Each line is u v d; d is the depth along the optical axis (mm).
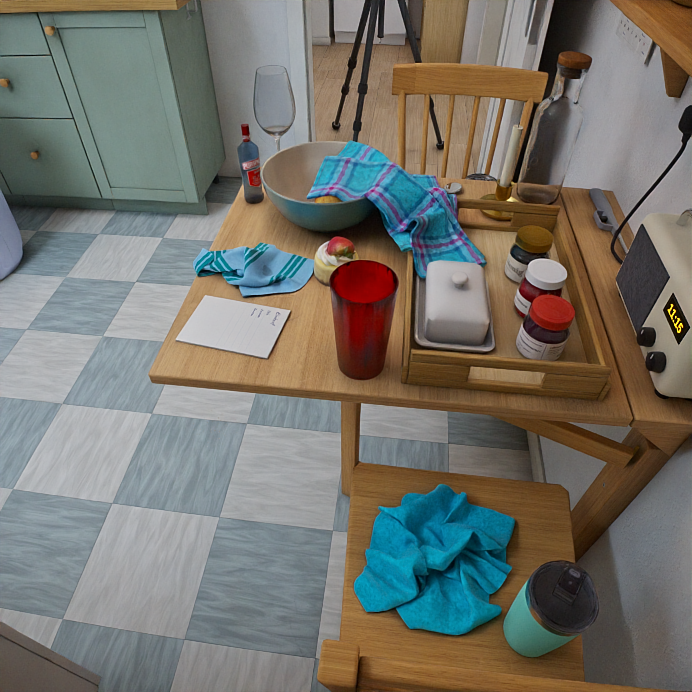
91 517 1346
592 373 657
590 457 1093
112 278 2033
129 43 1769
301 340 772
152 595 1212
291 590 1225
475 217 1004
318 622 1176
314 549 1296
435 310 726
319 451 1494
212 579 1241
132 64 1823
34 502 1372
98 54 1807
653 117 920
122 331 1828
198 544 1301
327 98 3306
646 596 808
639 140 973
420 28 4152
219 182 2552
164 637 1148
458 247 889
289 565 1267
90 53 1807
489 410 696
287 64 2164
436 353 667
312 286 858
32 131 2053
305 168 1022
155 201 2319
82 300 1943
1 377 1677
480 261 867
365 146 982
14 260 2047
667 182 858
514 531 866
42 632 1147
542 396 701
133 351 1761
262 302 830
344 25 3996
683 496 739
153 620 1173
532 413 691
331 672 374
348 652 382
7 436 1517
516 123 1399
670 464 782
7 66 1860
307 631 1162
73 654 1117
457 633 749
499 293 839
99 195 2253
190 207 2323
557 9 1584
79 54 1812
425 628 752
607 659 911
